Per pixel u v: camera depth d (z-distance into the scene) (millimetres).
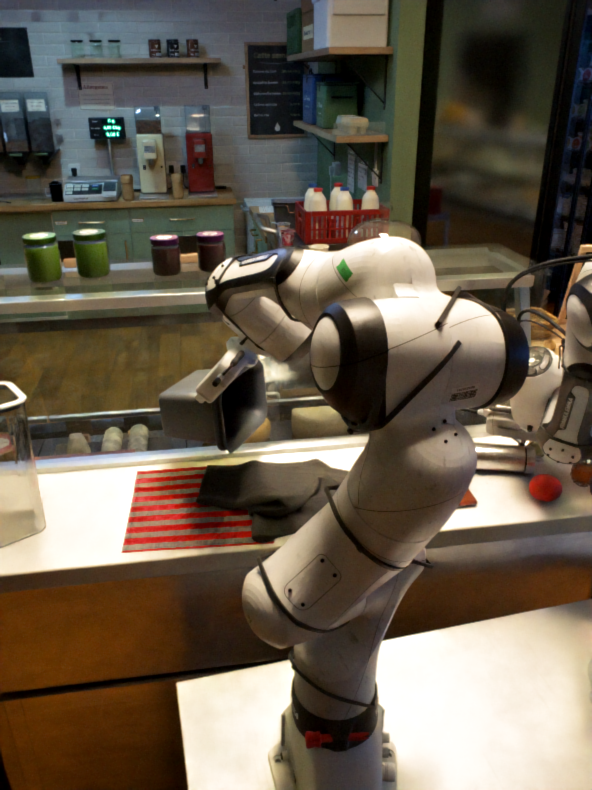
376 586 732
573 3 2817
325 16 3083
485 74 3052
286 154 5001
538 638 1179
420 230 3478
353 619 854
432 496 611
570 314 836
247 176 5025
